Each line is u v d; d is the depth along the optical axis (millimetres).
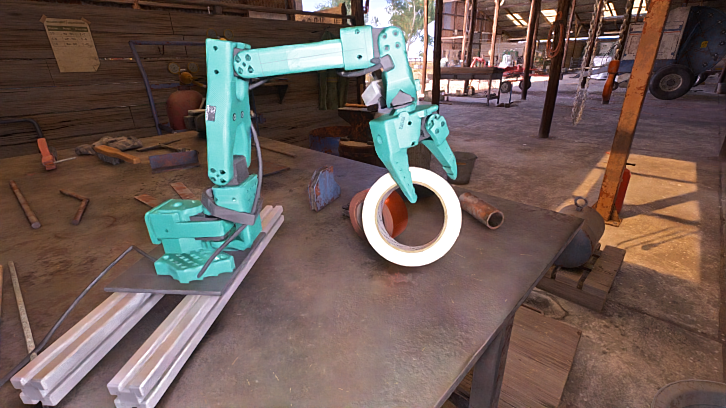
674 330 1377
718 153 3803
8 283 447
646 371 1202
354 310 382
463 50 19372
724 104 7394
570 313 1483
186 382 300
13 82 1898
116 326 343
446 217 359
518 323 1266
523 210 622
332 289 418
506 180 3121
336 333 350
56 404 283
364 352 326
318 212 636
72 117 2114
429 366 310
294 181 807
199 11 6422
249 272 457
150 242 542
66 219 633
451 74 8494
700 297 1560
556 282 1573
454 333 346
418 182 366
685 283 1657
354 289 417
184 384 298
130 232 577
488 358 680
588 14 21052
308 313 379
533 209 625
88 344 306
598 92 10504
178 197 726
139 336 353
